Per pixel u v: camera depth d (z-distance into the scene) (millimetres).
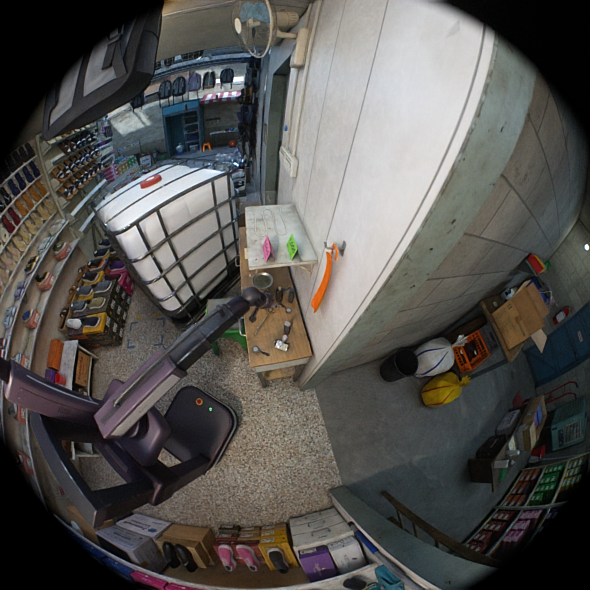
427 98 122
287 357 868
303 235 749
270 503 898
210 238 1298
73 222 940
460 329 1805
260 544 501
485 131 90
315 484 1037
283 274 1145
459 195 180
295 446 1212
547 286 955
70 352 816
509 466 629
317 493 989
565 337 1036
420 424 1365
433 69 77
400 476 1073
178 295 1310
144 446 395
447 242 266
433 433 1306
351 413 1409
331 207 502
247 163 3217
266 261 641
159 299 1161
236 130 5035
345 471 1115
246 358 1569
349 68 211
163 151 4981
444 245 272
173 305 1319
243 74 3374
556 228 510
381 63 138
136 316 1576
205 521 671
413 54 77
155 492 294
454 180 159
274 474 1057
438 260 309
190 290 1417
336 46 188
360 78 206
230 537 550
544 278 1488
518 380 1655
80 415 259
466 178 155
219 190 1143
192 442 901
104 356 1241
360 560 327
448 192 175
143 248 844
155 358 462
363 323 475
